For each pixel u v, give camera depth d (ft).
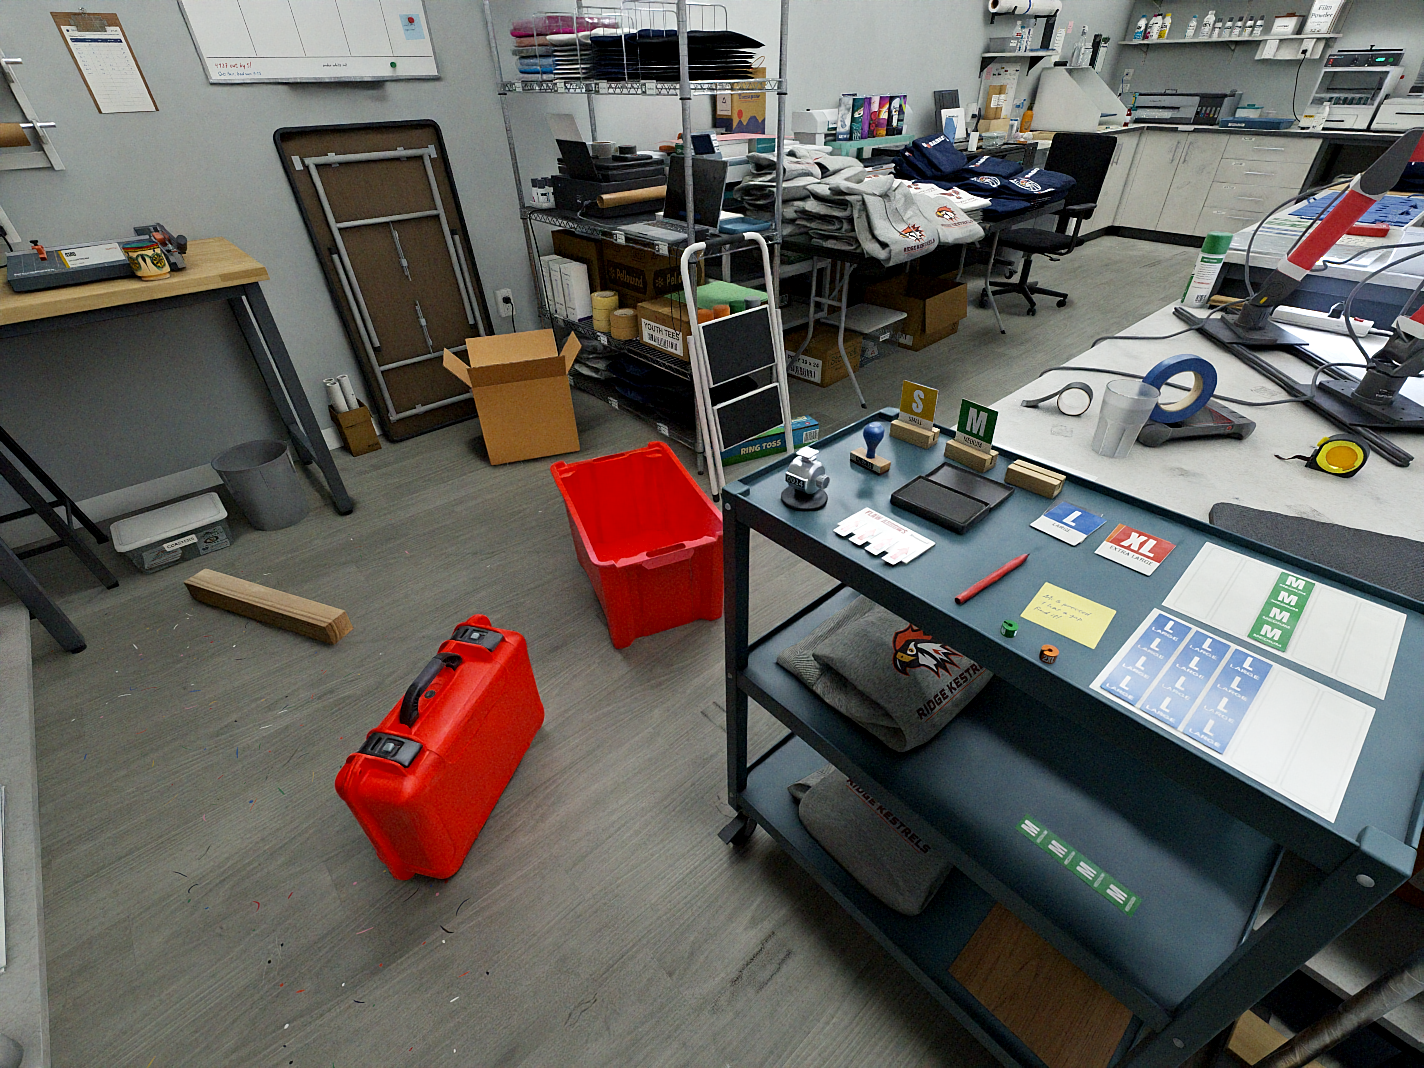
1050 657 2.112
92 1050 3.707
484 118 9.107
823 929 4.166
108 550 7.638
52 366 7.286
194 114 7.183
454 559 7.392
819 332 11.510
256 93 7.443
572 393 11.137
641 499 7.512
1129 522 2.771
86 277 5.969
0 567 5.622
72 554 7.585
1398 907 3.602
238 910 4.317
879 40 13.312
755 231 7.790
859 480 3.085
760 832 4.700
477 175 9.361
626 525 7.546
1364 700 1.987
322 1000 3.890
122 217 7.152
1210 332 5.591
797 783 4.221
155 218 7.329
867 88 13.656
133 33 6.641
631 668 6.006
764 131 11.733
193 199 7.472
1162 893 2.641
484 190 9.509
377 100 8.215
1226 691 2.017
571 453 9.394
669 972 3.982
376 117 8.283
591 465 7.003
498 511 8.185
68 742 5.434
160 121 7.033
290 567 7.320
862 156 13.668
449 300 9.584
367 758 3.842
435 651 6.222
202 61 7.022
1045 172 11.725
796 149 10.491
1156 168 18.792
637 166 8.597
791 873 4.458
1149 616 2.300
